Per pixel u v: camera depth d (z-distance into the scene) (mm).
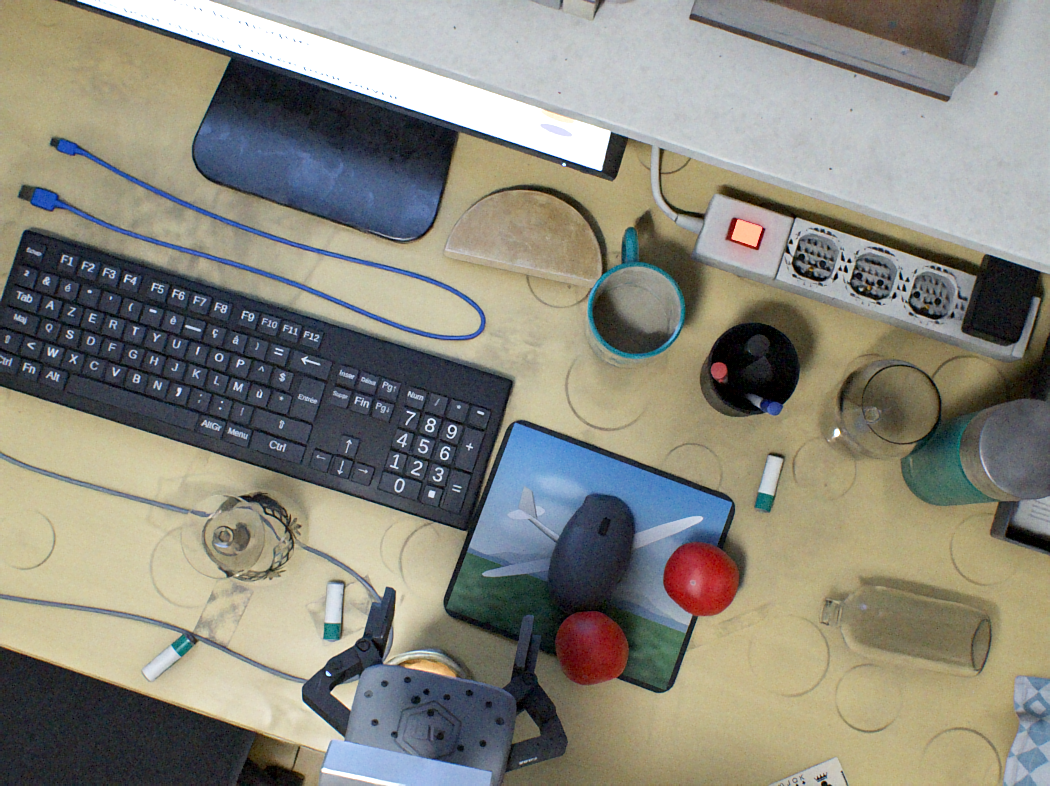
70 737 1636
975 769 1357
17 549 1369
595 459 1377
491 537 1370
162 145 1405
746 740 1358
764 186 1405
